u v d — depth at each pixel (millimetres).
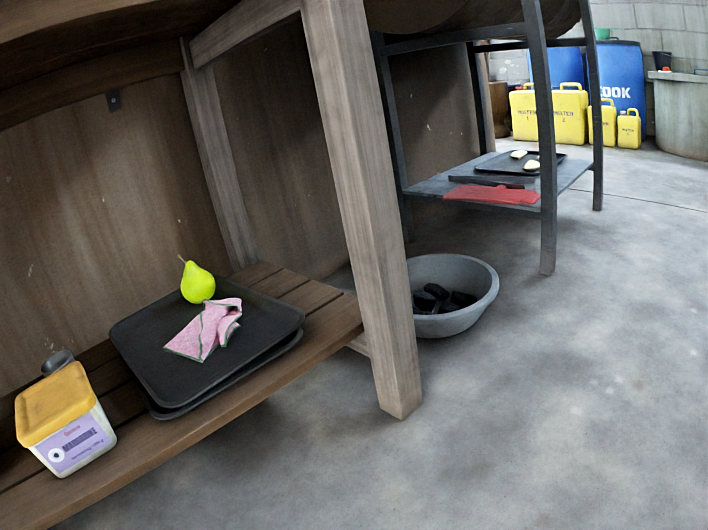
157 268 903
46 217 686
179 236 928
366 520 507
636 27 2246
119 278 837
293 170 1118
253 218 1064
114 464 418
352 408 739
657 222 1179
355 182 510
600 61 2283
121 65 659
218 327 644
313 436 687
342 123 479
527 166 1286
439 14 805
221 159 862
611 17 2365
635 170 1779
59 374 468
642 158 1983
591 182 1695
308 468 619
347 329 639
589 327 792
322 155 1176
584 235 1206
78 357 685
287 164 1100
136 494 580
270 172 1069
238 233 934
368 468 600
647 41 2232
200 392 493
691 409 497
